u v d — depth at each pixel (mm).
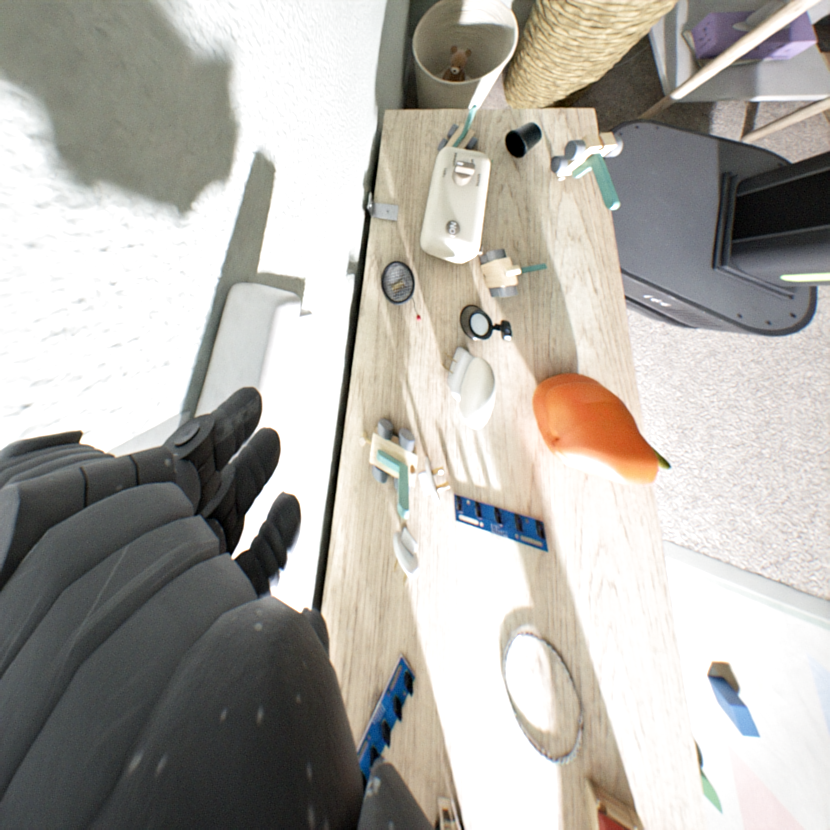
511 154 343
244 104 106
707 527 575
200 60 83
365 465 294
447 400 292
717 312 508
